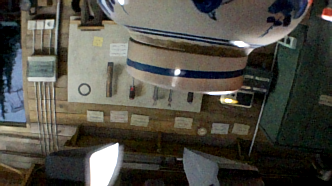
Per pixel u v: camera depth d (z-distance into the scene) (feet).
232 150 8.002
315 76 5.699
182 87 0.658
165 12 0.491
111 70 6.654
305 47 5.336
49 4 5.294
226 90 0.695
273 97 6.841
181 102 7.224
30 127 7.380
